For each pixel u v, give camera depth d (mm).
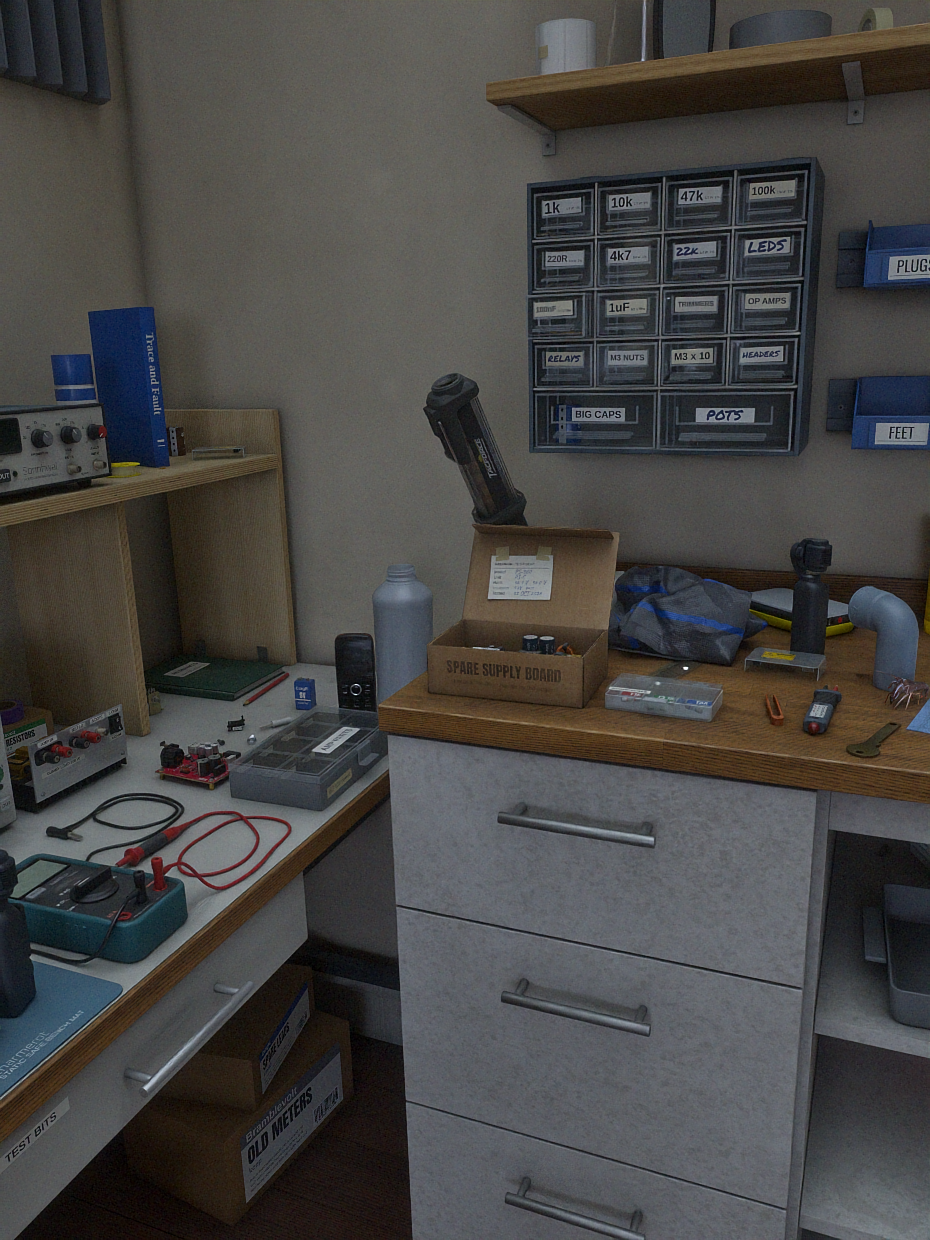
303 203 1537
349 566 1670
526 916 1052
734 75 1106
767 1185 1023
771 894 940
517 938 1064
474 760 1028
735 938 966
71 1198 1555
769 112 1264
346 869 1837
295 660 1722
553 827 969
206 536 1711
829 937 1121
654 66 1110
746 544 1411
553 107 1232
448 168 1438
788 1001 962
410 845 1087
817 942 956
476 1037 1119
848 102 1228
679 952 993
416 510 1596
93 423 1252
